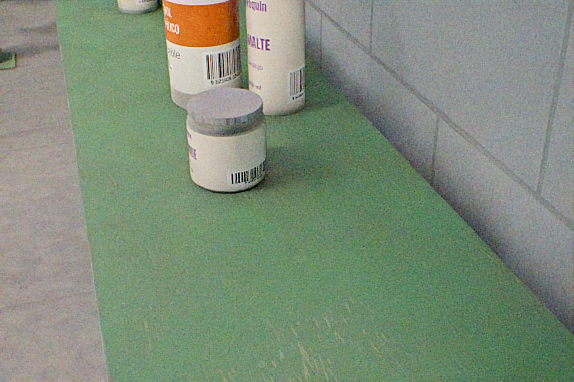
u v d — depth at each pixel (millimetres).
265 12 837
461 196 847
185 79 888
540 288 722
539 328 563
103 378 786
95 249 656
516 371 524
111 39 1137
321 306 587
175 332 562
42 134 1289
